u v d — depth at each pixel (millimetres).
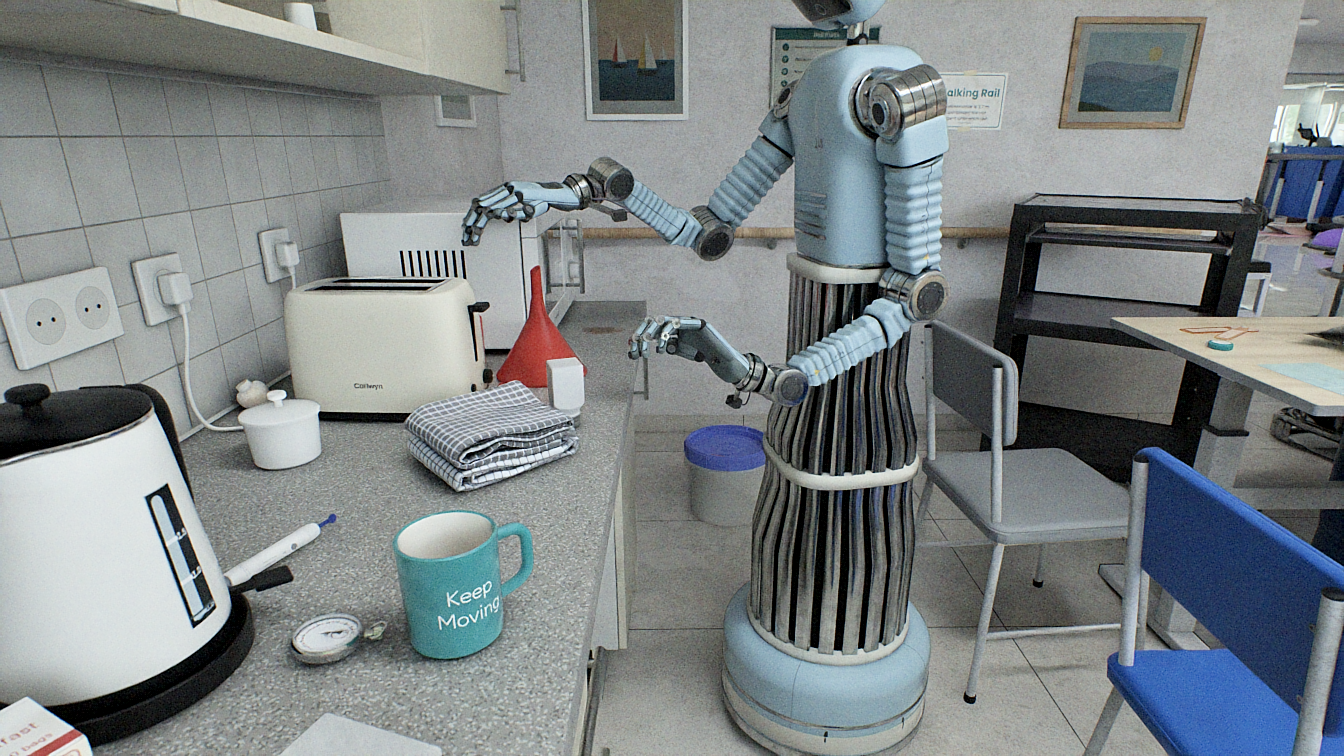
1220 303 2227
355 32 1096
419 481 909
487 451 882
